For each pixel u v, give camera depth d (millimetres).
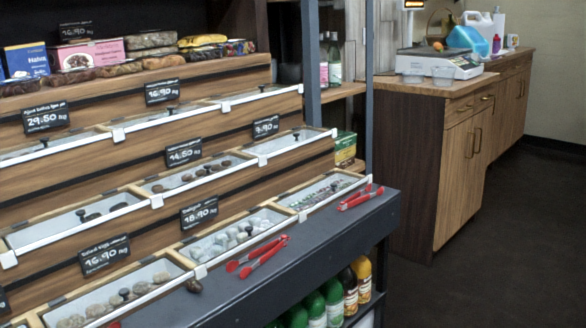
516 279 1907
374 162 2086
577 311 1657
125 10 1499
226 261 1017
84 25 1321
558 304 1713
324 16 1980
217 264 997
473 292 1845
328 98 1672
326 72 1750
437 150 1829
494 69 2689
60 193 966
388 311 1767
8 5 1200
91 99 1106
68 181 964
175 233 1068
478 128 2014
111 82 1149
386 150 2015
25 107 991
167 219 1027
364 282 1402
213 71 1402
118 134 1040
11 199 871
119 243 934
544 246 2149
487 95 2077
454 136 1850
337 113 2102
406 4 2043
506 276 1935
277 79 2108
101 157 1027
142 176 1127
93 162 1014
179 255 1017
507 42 3081
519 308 1716
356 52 2016
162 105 1288
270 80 1604
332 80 1805
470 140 2021
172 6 1638
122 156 1070
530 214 2490
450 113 1762
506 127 3178
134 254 990
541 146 3612
